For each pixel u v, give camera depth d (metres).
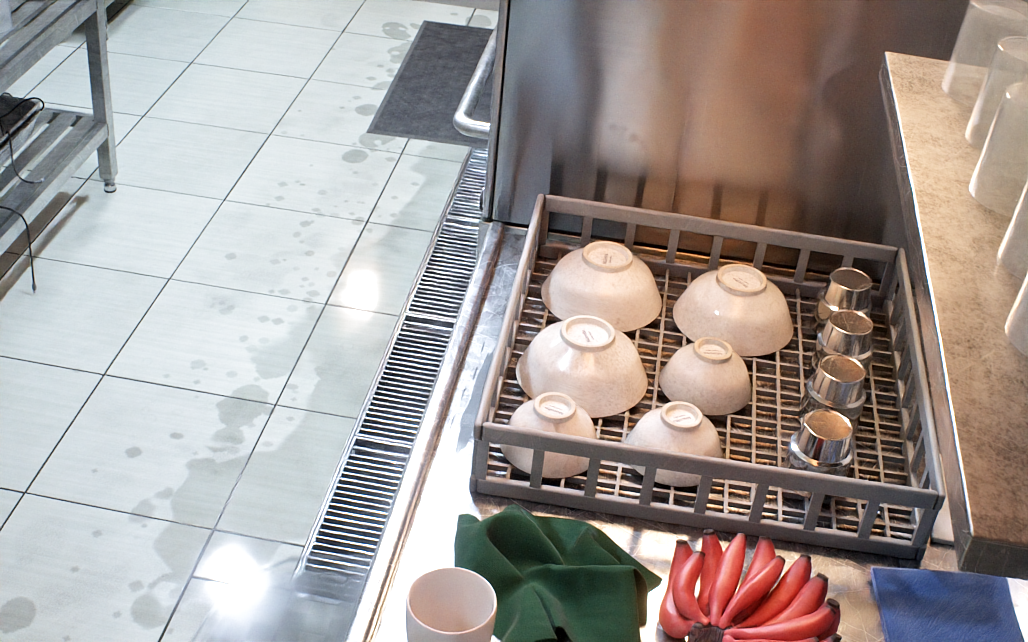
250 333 3.081
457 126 1.872
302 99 4.092
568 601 1.306
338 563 2.512
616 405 1.540
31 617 2.320
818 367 1.526
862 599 1.346
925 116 1.200
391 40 4.516
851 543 1.397
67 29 3.082
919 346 1.563
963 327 0.916
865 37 1.659
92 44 3.284
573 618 1.290
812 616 1.221
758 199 1.813
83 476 2.634
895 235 1.811
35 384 2.855
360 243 3.441
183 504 2.598
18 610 2.330
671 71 1.727
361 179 3.715
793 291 1.805
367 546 2.556
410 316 3.202
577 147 1.811
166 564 2.462
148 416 2.805
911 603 1.335
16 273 3.194
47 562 2.433
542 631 1.235
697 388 1.552
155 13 4.550
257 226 3.466
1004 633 1.309
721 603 1.265
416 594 1.192
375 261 3.378
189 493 2.625
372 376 2.990
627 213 1.773
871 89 1.697
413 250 3.436
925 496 1.347
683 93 1.742
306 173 3.716
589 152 1.812
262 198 3.584
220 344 3.036
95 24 3.251
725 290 1.669
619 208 1.771
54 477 2.623
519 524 1.346
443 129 3.995
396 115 4.045
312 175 3.710
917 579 1.361
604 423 1.547
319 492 2.664
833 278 1.683
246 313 3.144
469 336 1.656
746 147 1.772
